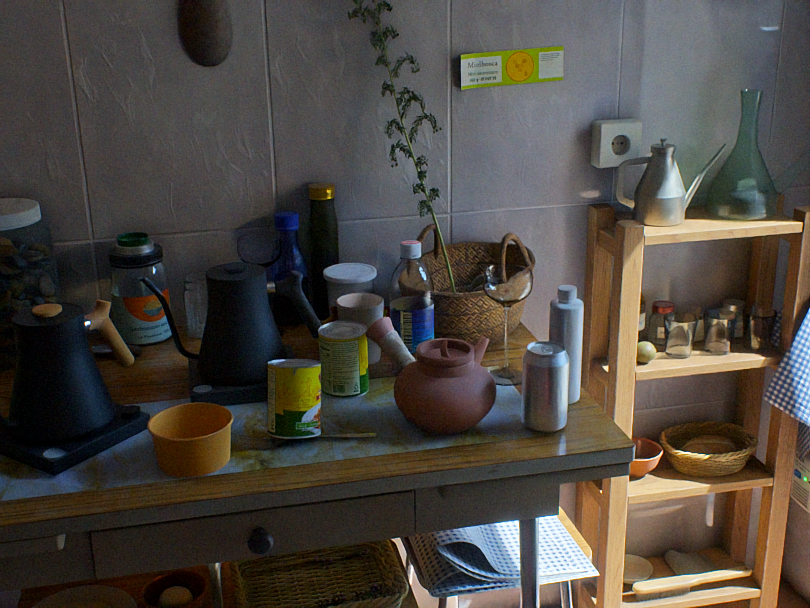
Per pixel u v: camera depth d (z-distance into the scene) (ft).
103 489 4.477
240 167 6.135
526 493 4.910
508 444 4.792
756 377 7.239
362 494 4.534
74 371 4.711
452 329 5.728
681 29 6.434
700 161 6.759
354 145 6.237
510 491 4.887
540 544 5.767
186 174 6.082
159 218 6.134
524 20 6.206
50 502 4.384
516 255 6.457
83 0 5.657
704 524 7.751
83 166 5.944
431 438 4.858
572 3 6.235
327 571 5.567
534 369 4.765
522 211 6.610
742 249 7.043
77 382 4.720
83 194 5.995
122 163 5.984
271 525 4.664
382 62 5.993
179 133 5.996
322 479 4.519
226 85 5.963
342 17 5.975
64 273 6.122
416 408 4.770
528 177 6.542
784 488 7.058
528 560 5.116
